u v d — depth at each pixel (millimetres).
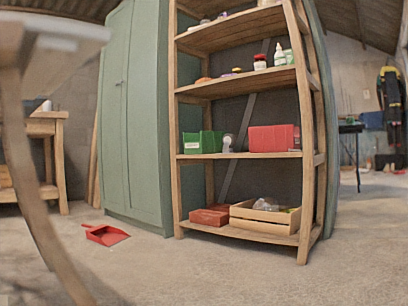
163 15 1473
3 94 243
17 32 195
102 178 1888
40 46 259
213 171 1684
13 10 1671
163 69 1474
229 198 1610
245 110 1523
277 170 1392
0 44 178
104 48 1909
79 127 2572
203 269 1004
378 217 1270
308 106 924
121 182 1689
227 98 1613
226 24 1229
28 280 663
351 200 1900
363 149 3971
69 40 294
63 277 294
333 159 1164
